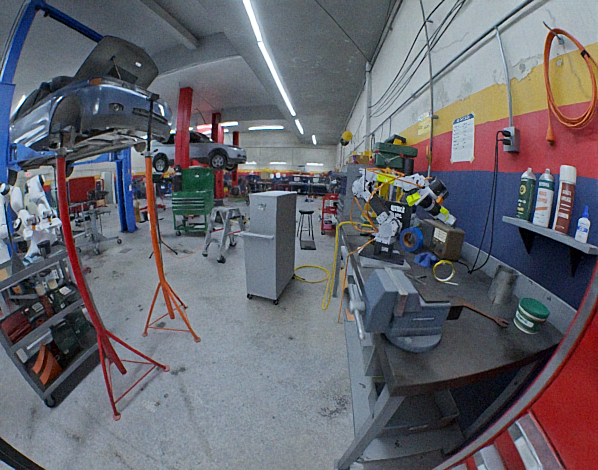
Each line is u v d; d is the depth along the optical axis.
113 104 1.421
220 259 2.826
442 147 1.231
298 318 1.804
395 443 0.565
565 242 0.286
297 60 3.456
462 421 0.622
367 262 0.837
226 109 8.689
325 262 3.122
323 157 14.621
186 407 0.822
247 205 8.487
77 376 0.652
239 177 14.806
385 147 1.494
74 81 1.029
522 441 0.067
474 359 0.320
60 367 0.534
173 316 1.436
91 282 1.764
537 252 0.480
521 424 0.085
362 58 3.153
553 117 0.321
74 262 0.586
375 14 1.812
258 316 1.787
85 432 0.356
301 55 3.249
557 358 0.089
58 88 1.030
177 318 1.585
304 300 2.101
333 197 4.431
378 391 0.821
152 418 0.673
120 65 1.649
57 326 0.635
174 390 0.909
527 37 0.264
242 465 0.570
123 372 0.799
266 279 1.905
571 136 0.263
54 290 0.620
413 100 1.634
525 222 0.473
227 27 2.177
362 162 3.228
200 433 0.691
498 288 0.520
